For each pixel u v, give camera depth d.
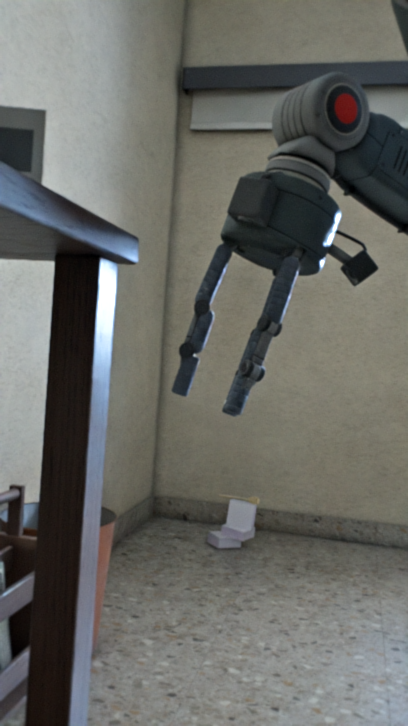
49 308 1.724
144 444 2.589
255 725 1.246
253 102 2.627
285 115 0.627
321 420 2.588
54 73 1.660
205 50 2.689
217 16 2.678
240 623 1.709
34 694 0.485
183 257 2.712
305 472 2.602
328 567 2.216
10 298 1.531
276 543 2.455
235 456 2.665
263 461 2.639
